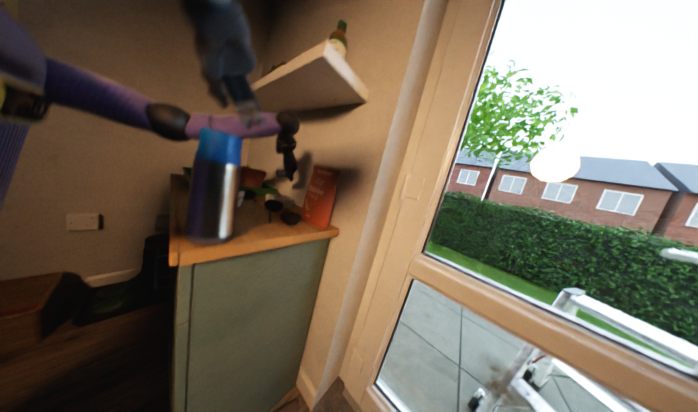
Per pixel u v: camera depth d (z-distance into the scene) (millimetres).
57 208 671
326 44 347
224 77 220
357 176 525
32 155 596
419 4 413
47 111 177
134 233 877
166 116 338
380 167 475
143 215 886
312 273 546
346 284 536
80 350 584
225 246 291
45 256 676
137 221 874
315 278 567
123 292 816
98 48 641
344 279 542
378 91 486
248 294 376
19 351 531
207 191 254
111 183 769
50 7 542
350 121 555
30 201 618
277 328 487
